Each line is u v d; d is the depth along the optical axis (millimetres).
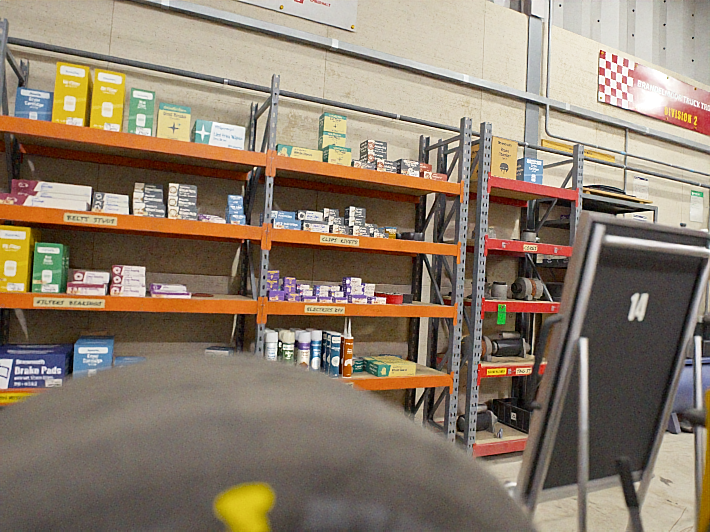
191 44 2704
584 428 1252
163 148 2182
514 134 3667
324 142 2636
